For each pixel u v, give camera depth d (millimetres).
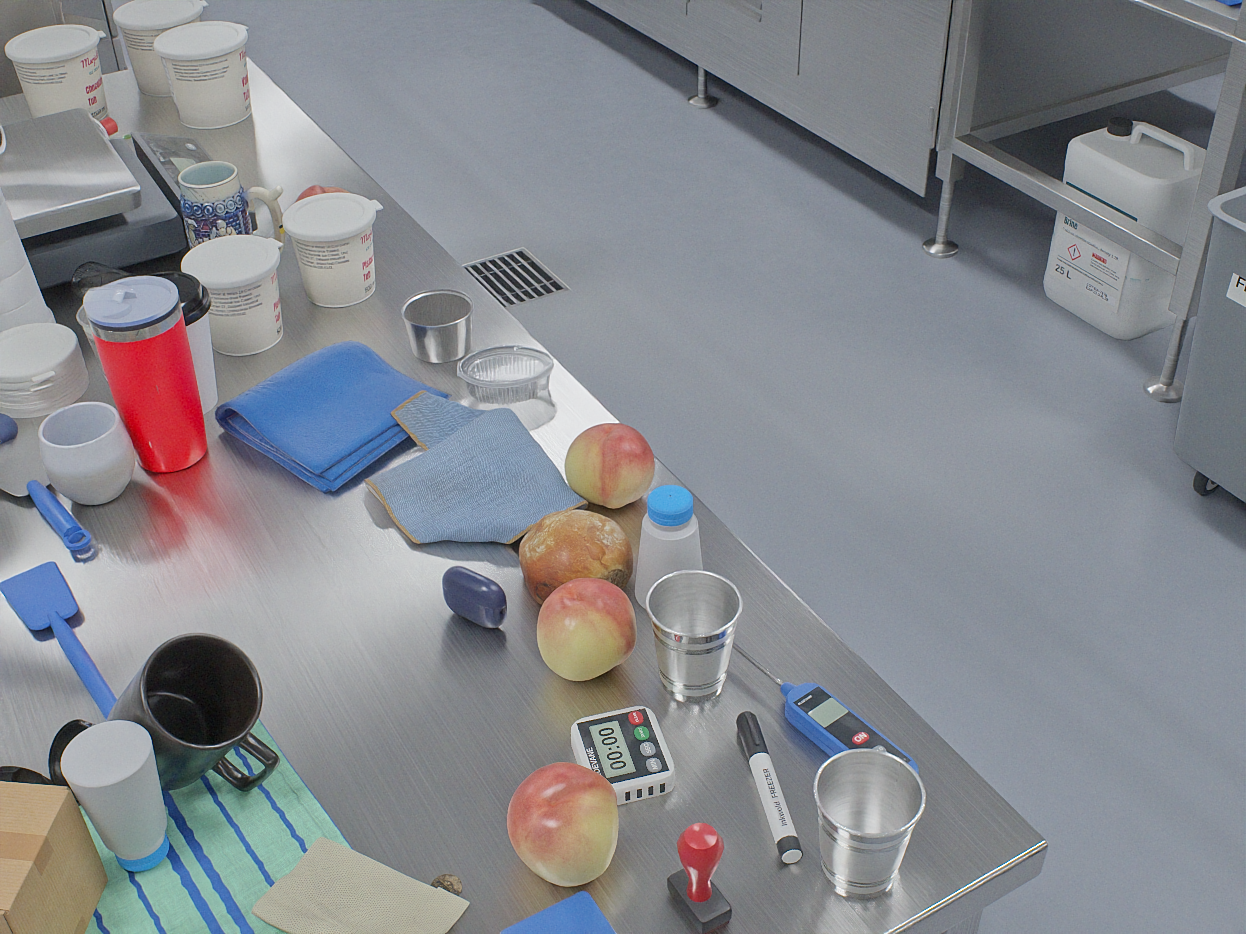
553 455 1389
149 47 2082
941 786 1051
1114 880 2010
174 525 1313
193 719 1081
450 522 1284
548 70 4484
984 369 3071
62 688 1147
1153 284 3073
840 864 949
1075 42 3355
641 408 2975
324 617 1210
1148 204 2943
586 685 1141
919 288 3352
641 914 967
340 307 1624
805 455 2834
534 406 1457
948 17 3117
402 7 4989
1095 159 3026
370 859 1005
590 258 3495
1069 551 2586
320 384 1440
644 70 4469
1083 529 2635
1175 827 2082
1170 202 2942
